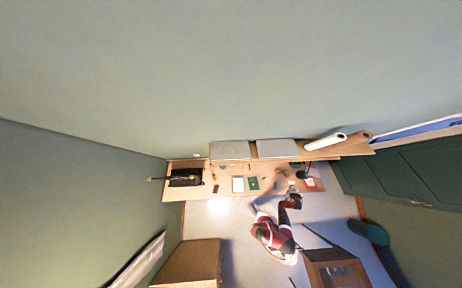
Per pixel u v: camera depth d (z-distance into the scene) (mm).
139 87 336
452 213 1272
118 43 226
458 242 1202
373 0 186
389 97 449
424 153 1313
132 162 1042
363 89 396
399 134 2390
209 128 650
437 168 1238
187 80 321
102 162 795
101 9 180
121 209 905
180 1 176
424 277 1397
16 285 453
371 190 1834
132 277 914
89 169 718
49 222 546
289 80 340
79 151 676
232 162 1196
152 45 232
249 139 897
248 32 219
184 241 1866
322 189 1500
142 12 186
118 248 859
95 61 257
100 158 784
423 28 228
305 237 1937
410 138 1424
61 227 583
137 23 198
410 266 1503
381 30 228
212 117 530
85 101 382
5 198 444
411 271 1498
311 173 1588
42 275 515
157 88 343
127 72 287
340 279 1179
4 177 445
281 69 302
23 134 494
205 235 1932
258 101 431
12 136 468
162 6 180
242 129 690
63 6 175
